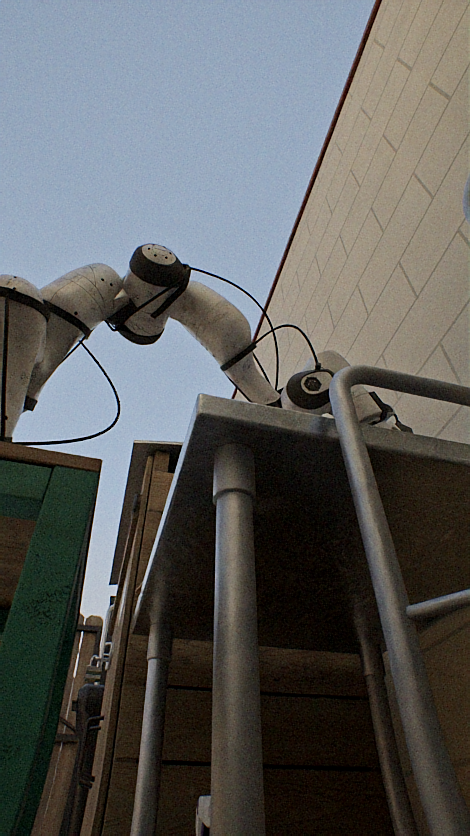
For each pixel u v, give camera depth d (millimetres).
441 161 1282
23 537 509
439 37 1437
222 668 392
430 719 307
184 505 647
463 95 1235
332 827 912
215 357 1000
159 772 798
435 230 1261
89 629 3355
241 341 973
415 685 322
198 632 997
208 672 1045
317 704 1057
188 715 976
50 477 410
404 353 1316
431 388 597
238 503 500
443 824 276
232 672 387
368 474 452
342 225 1982
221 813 325
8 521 485
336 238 2028
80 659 3244
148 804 760
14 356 669
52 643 321
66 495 400
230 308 966
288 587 837
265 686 1056
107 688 1388
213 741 362
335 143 2267
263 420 538
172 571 791
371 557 399
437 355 1161
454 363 1090
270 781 931
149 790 771
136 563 1176
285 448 559
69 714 3001
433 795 283
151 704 862
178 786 887
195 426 531
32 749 279
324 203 2281
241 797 328
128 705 960
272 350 2771
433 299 1220
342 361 961
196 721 972
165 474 1374
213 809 332
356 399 916
